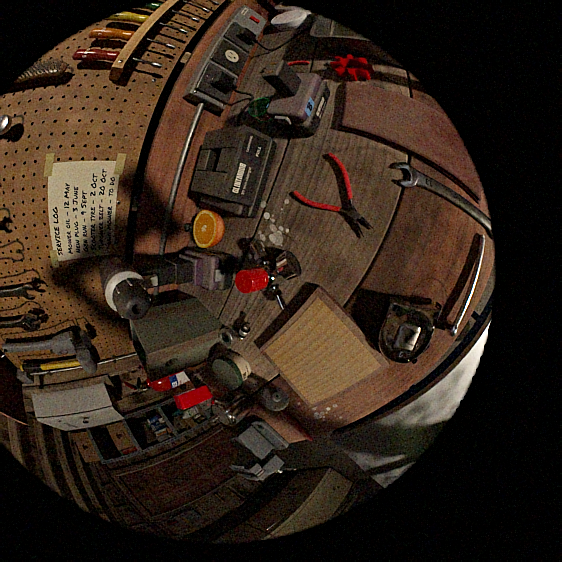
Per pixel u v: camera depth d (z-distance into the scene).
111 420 0.588
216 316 0.410
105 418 0.528
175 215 0.402
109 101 0.151
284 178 0.237
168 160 0.307
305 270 0.234
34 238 0.200
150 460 1.092
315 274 0.222
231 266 0.336
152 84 0.168
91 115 0.151
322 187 0.193
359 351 0.157
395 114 0.059
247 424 0.339
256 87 0.217
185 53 0.144
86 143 0.182
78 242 0.278
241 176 0.232
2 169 0.078
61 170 0.179
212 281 0.323
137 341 0.387
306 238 0.227
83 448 0.559
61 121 0.119
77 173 0.205
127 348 0.563
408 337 0.094
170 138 0.276
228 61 0.159
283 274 0.223
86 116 0.146
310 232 0.221
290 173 0.227
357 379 0.152
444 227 0.062
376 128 0.094
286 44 0.103
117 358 0.532
